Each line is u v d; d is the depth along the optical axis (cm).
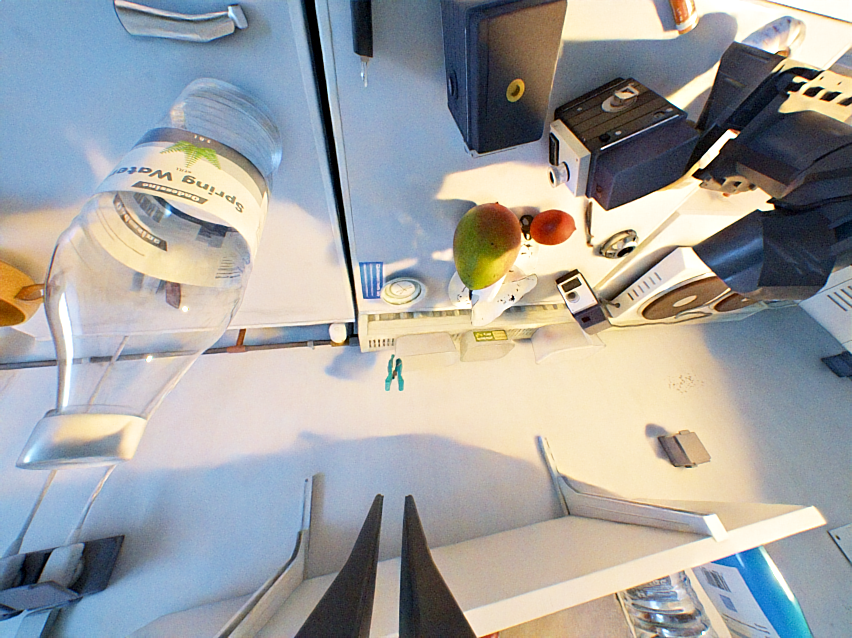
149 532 45.0
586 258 57.2
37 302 35.0
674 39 27.5
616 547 32.5
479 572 32.8
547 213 40.8
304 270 47.0
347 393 62.2
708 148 27.6
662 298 62.2
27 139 26.1
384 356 68.6
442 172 35.7
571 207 44.5
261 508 48.8
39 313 45.6
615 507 43.2
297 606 32.9
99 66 22.8
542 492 56.7
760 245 23.0
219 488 49.5
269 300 52.3
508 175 37.6
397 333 61.1
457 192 38.6
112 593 40.8
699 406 73.7
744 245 23.7
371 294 55.9
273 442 54.7
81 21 20.7
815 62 31.5
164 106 25.6
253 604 29.4
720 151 26.4
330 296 54.3
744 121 25.2
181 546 44.6
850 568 57.0
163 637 31.2
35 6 19.8
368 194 36.7
